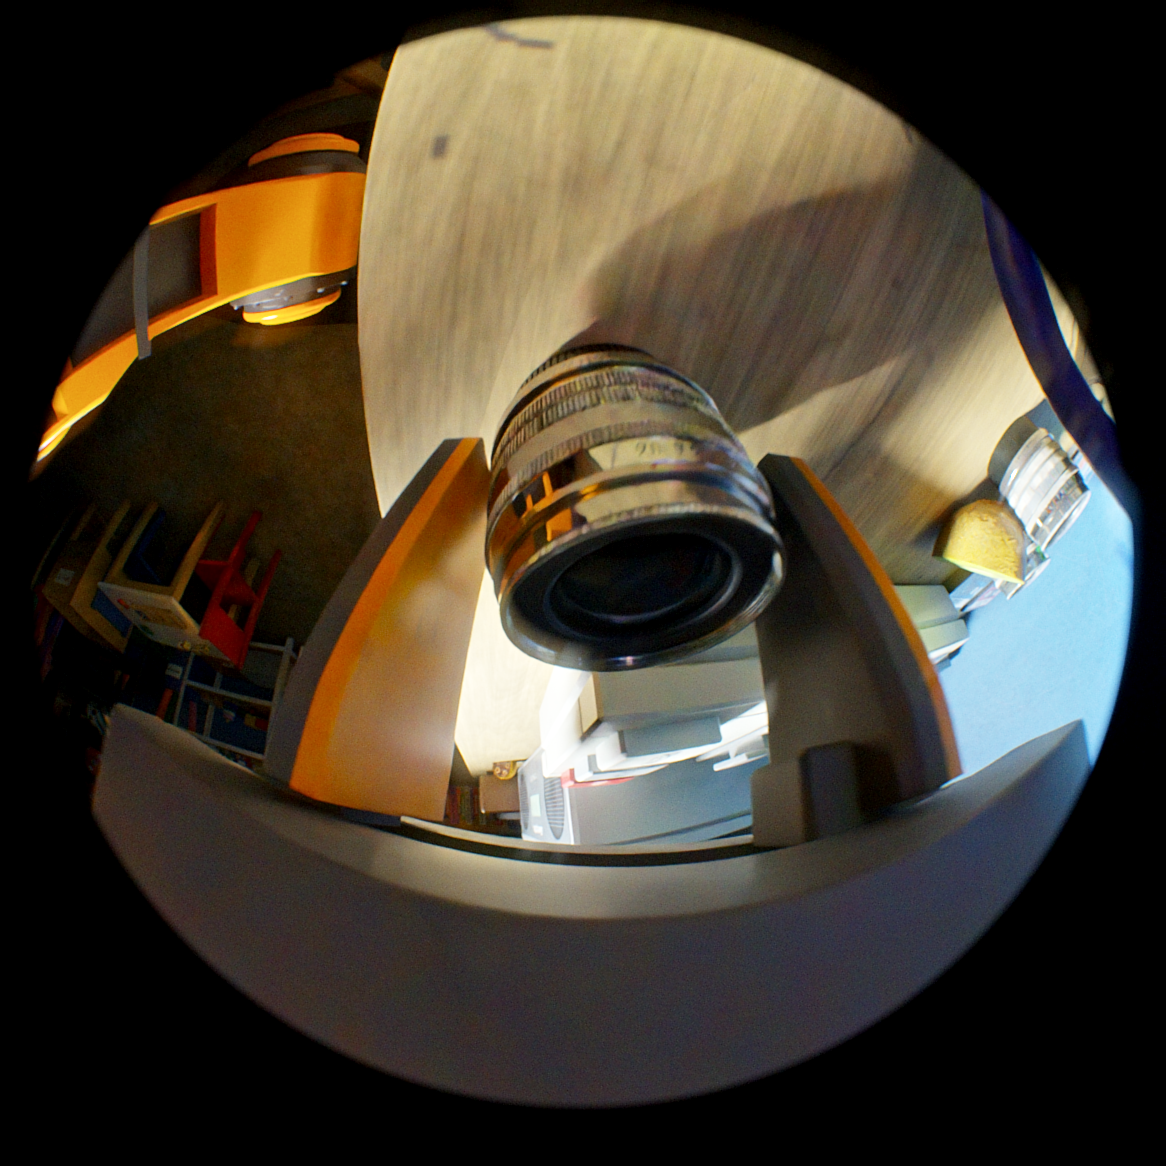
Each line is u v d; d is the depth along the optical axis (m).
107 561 0.638
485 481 0.067
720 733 0.107
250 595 1.021
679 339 0.066
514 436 0.054
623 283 0.056
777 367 0.071
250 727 1.667
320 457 0.954
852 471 0.098
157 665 1.523
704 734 0.106
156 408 0.574
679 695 0.100
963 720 0.264
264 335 0.595
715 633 0.064
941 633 0.142
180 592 0.715
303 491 1.039
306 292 0.208
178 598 0.703
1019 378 0.055
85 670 1.326
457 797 1.678
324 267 0.194
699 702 0.099
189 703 1.501
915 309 0.051
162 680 1.343
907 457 0.093
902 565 0.155
